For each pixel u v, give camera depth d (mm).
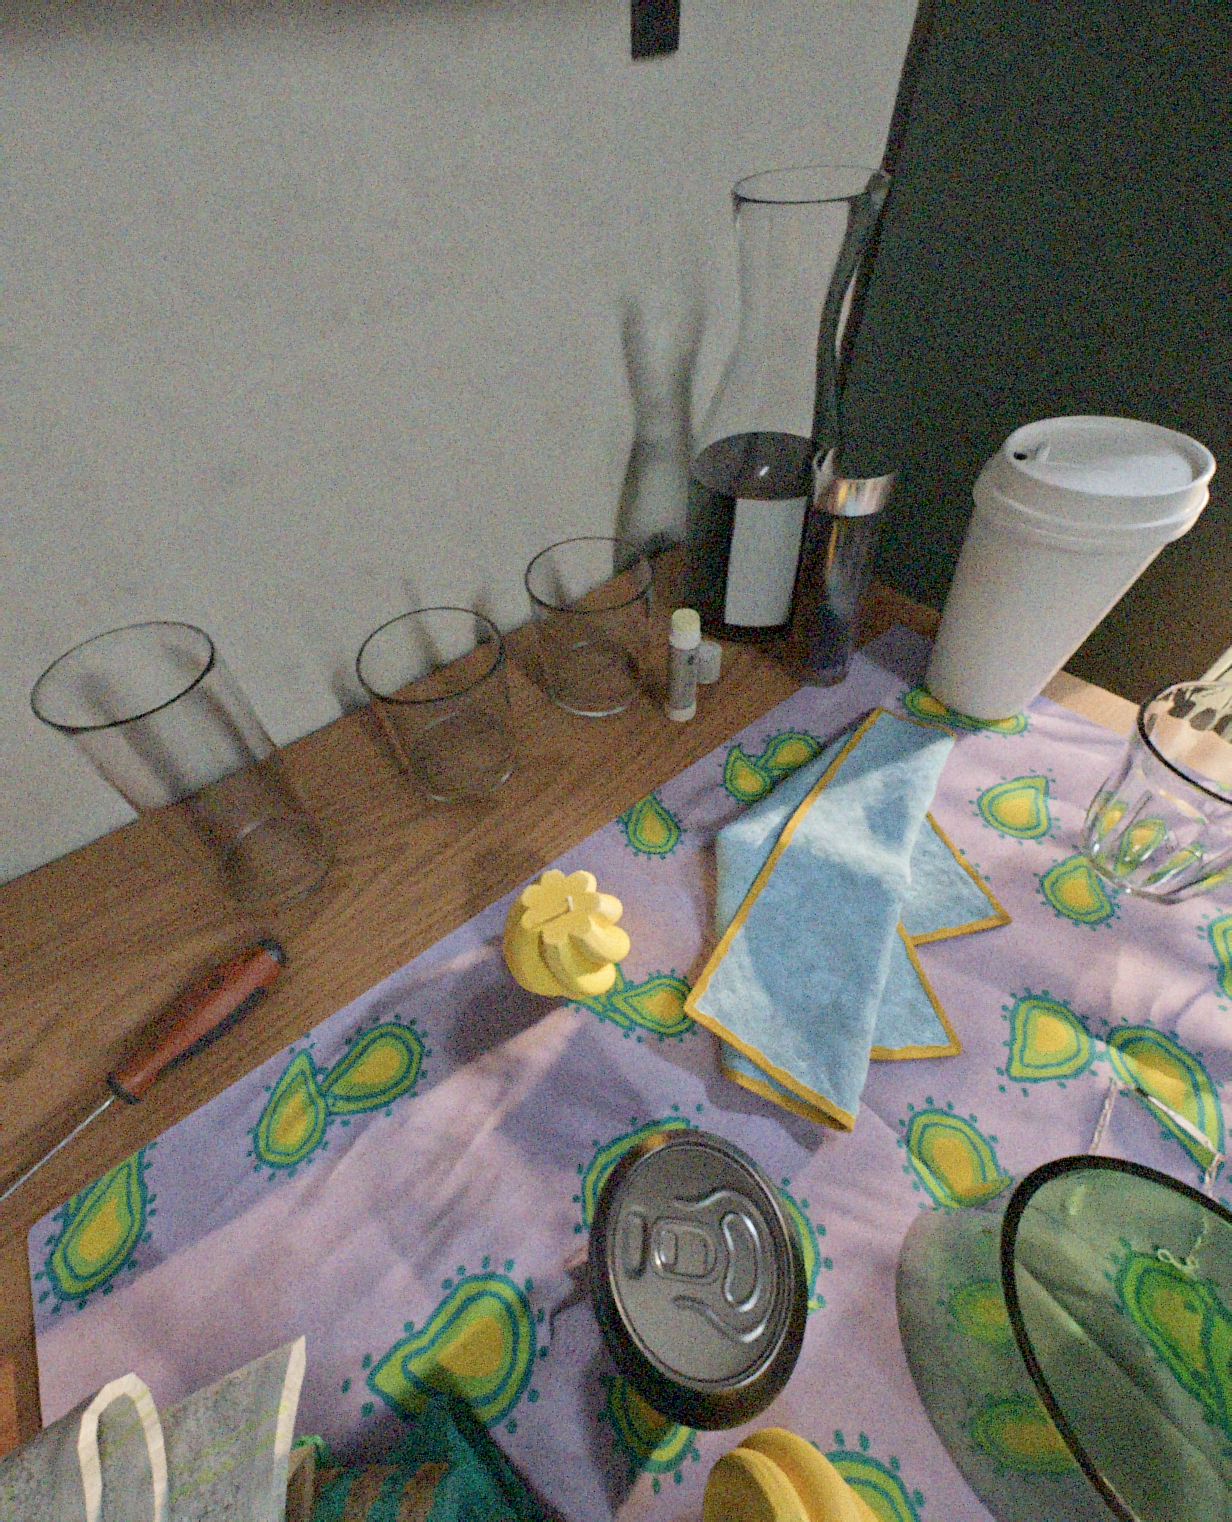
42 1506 202
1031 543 335
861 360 586
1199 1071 293
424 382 387
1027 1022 306
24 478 306
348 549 414
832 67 446
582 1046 307
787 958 321
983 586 368
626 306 443
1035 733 418
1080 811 379
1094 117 419
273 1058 312
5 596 326
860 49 453
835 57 444
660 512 572
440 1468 206
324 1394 240
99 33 257
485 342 397
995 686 403
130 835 403
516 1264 258
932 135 481
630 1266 176
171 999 335
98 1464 205
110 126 269
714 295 483
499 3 321
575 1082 297
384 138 319
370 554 425
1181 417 448
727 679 467
